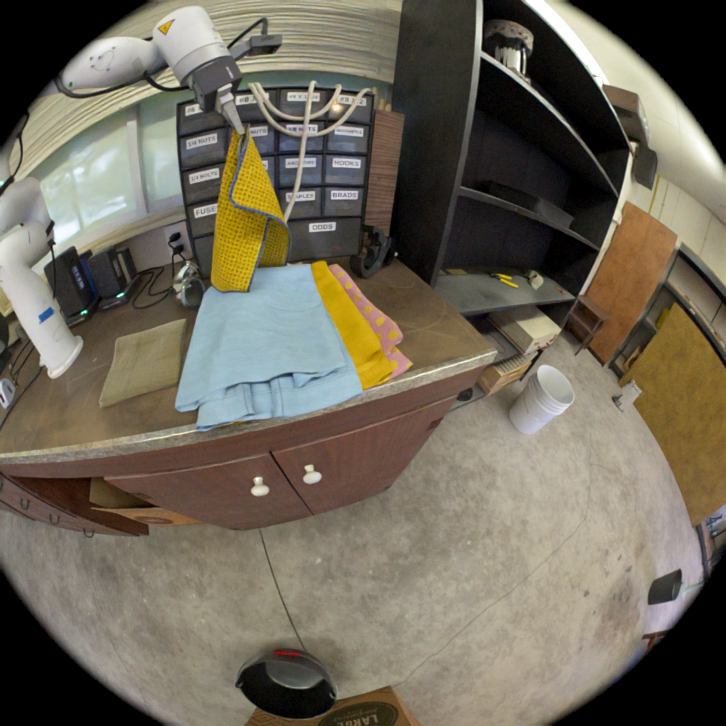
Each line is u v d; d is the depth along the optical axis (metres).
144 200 0.413
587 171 0.486
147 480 0.262
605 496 0.837
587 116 0.305
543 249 1.070
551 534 0.764
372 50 0.273
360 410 0.319
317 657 0.407
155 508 0.451
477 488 1.006
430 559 0.766
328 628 0.524
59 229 0.258
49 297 0.174
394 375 0.294
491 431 1.249
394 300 0.430
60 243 0.289
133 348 0.278
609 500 0.807
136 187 0.369
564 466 1.051
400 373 0.302
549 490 0.954
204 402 0.225
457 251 0.895
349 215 0.490
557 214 0.548
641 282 1.130
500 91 0.259
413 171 0.462
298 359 0.262
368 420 0.350
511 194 0.576
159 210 0.460
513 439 1.209
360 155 0.412
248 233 0.299
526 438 1.211
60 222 0.247
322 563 0.743
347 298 0.360
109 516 0.447
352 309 0.341
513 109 0.331
